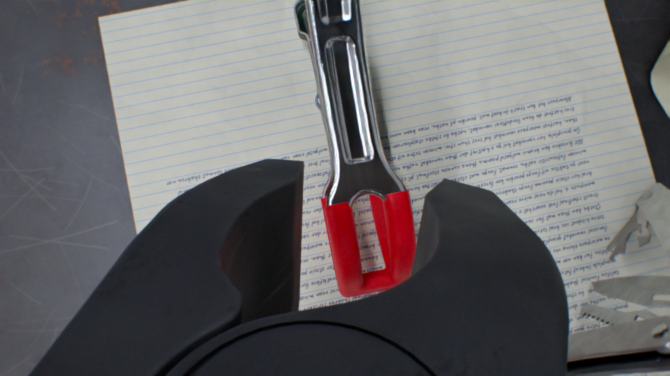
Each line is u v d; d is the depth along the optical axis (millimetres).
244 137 260
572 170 266
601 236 263
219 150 258
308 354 63
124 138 257
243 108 261
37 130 255
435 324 69
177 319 67
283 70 265
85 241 250
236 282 98
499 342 67
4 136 254
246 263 103
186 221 90
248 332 65
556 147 267
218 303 70
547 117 269
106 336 63
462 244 90
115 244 251
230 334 65
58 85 258
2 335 243
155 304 69
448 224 99
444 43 271
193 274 76
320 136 262
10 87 257
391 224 204
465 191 127
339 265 207
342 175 203
